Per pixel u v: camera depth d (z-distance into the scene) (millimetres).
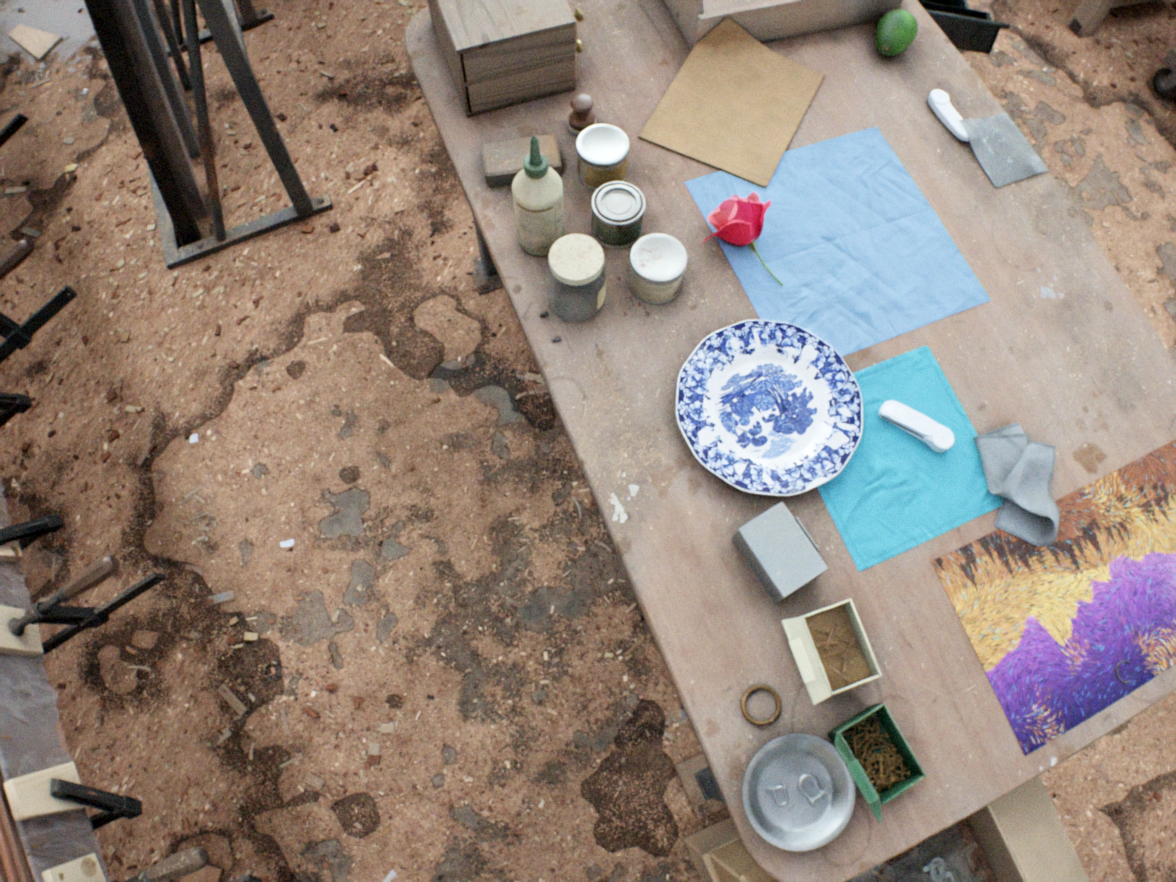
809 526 1063
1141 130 2293
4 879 930
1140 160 2250
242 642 1735
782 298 1173
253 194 2102
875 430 1109
